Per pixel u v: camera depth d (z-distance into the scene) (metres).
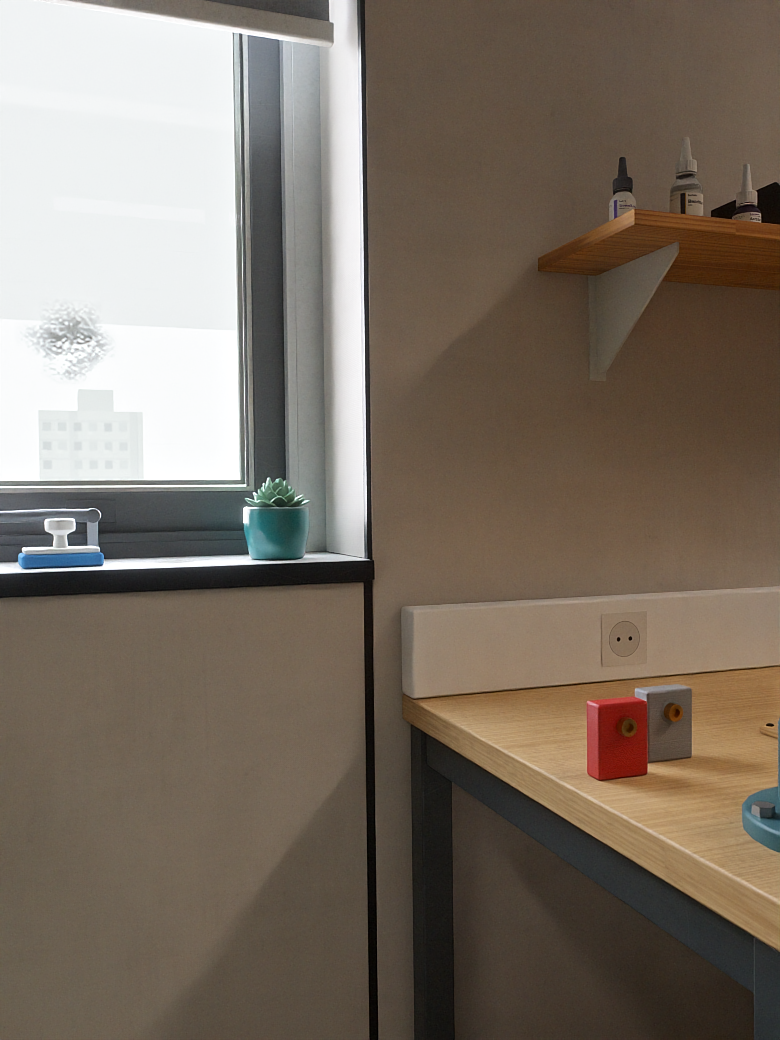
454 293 1.189
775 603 1.316
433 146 1.176
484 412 1.206
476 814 1.211
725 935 0.618
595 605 1.215
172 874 1.080
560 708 1.077
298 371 1.315
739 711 1.051
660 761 0.855
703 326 1.320
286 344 1.316
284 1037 1.129
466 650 1.153
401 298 1.164
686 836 0.667
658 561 1.301
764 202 1.182
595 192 1.257
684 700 0.861
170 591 1.074
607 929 1.282
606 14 1.258
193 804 1.087
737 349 1.341
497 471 1.214
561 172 1.239
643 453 1.290
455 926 1.204
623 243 1.098
